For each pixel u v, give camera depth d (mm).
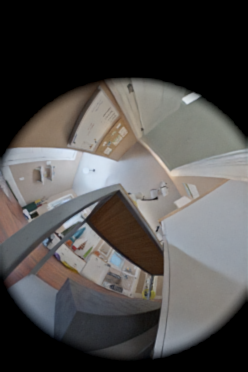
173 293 100
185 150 925
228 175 121
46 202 1526
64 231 1809
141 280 2183
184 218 275
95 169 1906
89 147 627
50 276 293
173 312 60
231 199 102
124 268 2729
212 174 231
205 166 251
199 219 201
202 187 457
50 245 1095
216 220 134
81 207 98
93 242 2545
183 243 198
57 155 916
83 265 1534
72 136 303
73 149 480
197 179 465
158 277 2964
